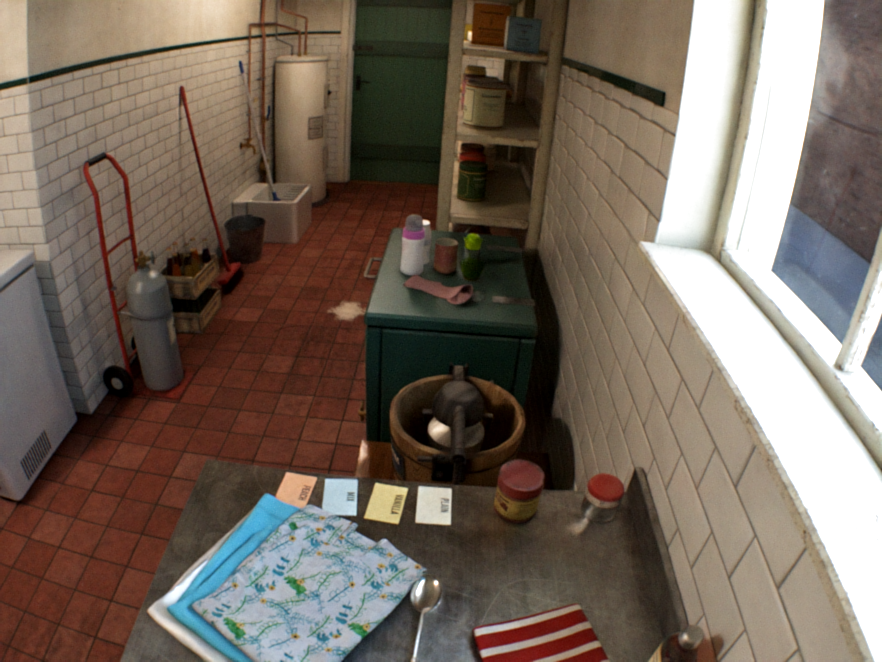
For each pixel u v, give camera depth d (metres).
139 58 2.300
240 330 3.045
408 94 5.175
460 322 1.548
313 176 4.743
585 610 0.740
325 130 4.672
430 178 5.612
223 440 2.287
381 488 0.926
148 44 2.352
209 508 0.848
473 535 0.856
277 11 4.118
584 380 1.380
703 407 0.716
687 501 0.729
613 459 1.089
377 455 1.635
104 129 2.150
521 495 0.850
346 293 3.496
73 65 1.785
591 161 1.416
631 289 1.067
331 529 0.835
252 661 0.604
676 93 0.840
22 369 1.788
